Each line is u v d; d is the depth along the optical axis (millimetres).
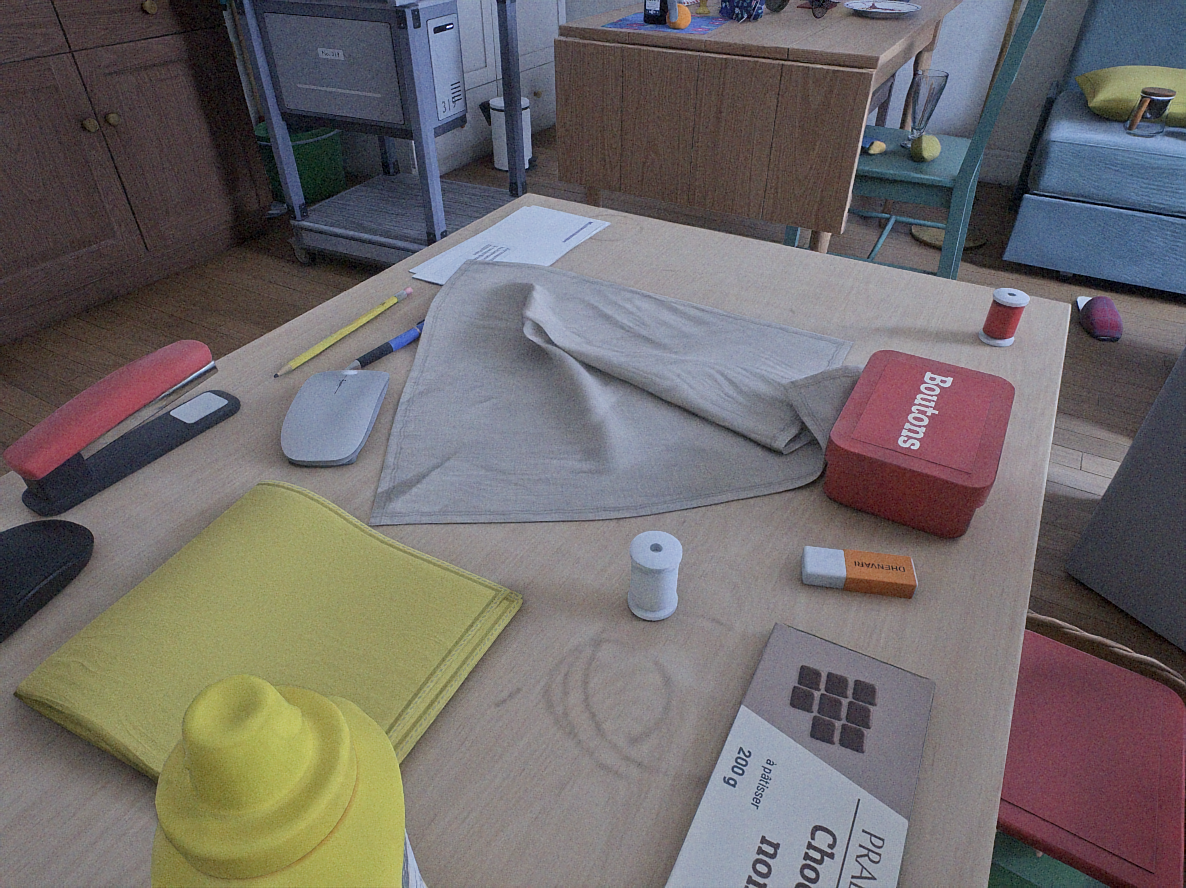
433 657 380
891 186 1933
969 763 347
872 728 350
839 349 642
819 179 1756
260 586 404
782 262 785
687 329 669
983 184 3177
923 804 332
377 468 517
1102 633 1319
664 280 751
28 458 458
